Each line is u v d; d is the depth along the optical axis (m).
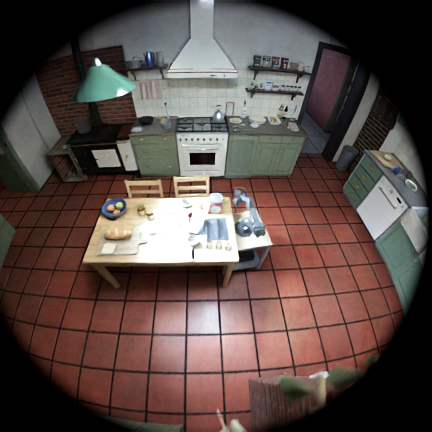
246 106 3.065
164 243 1.792
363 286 2.269
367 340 1.858
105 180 3.556
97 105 3.007
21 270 2.381
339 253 2.583
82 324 2.008
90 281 2.332
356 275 2.369
